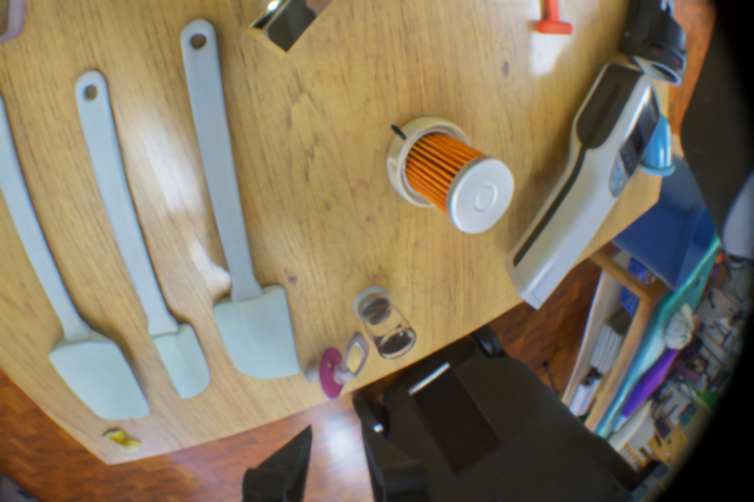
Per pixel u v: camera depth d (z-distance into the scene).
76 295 0.225
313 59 0.210
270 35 0.168
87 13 0.162
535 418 1.013
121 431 0.286
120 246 0.212
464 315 0.341
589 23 0.251
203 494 1.658
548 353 2.008
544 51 0.250
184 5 0.177
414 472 0.147
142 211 0.217
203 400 0.295
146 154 0.205
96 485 1.437
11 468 1.249
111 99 0.186
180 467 1.496
